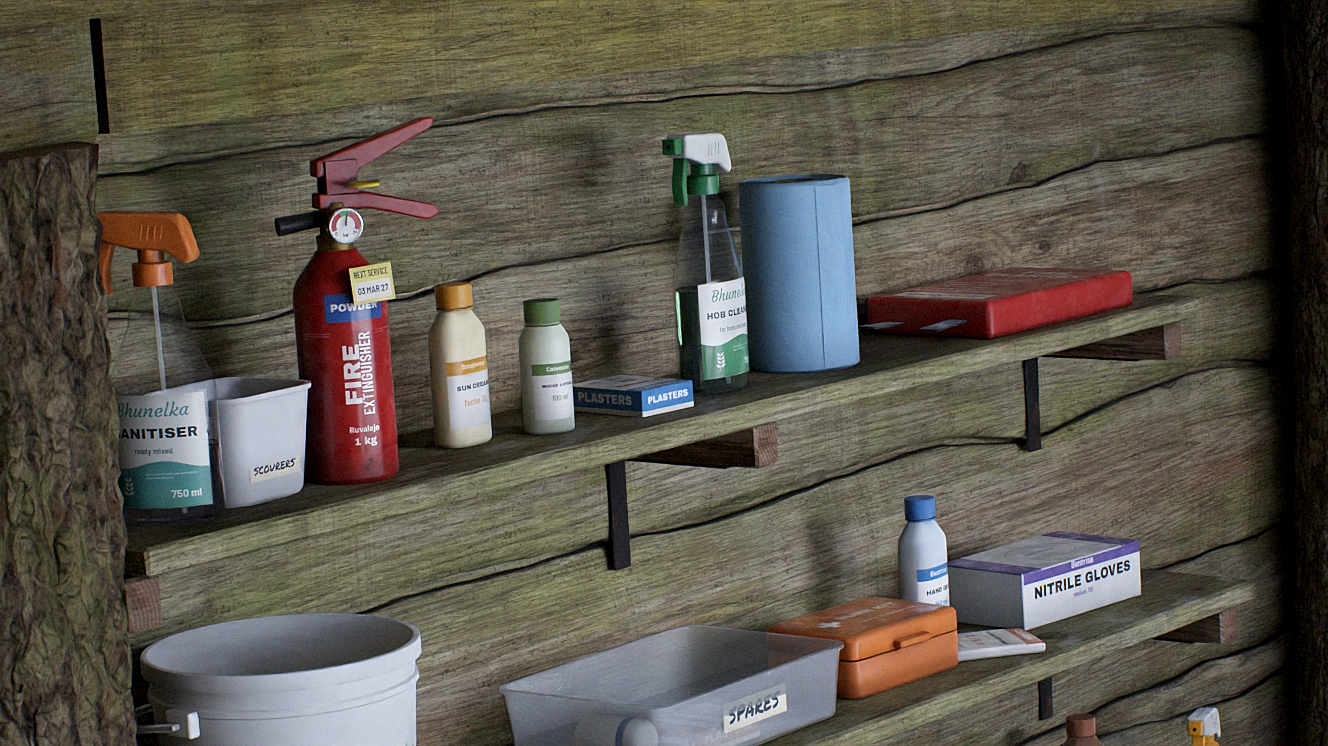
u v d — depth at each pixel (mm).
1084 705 4102
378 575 3165
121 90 2789
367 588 3155
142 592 2673
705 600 3535
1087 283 3705
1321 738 4354
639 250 3439
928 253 3810
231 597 3022
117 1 2638
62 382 2547
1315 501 4321
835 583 3703
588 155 3365
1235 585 3821
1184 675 4298
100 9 2626
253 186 3026
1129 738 4195
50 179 2535
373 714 2742
